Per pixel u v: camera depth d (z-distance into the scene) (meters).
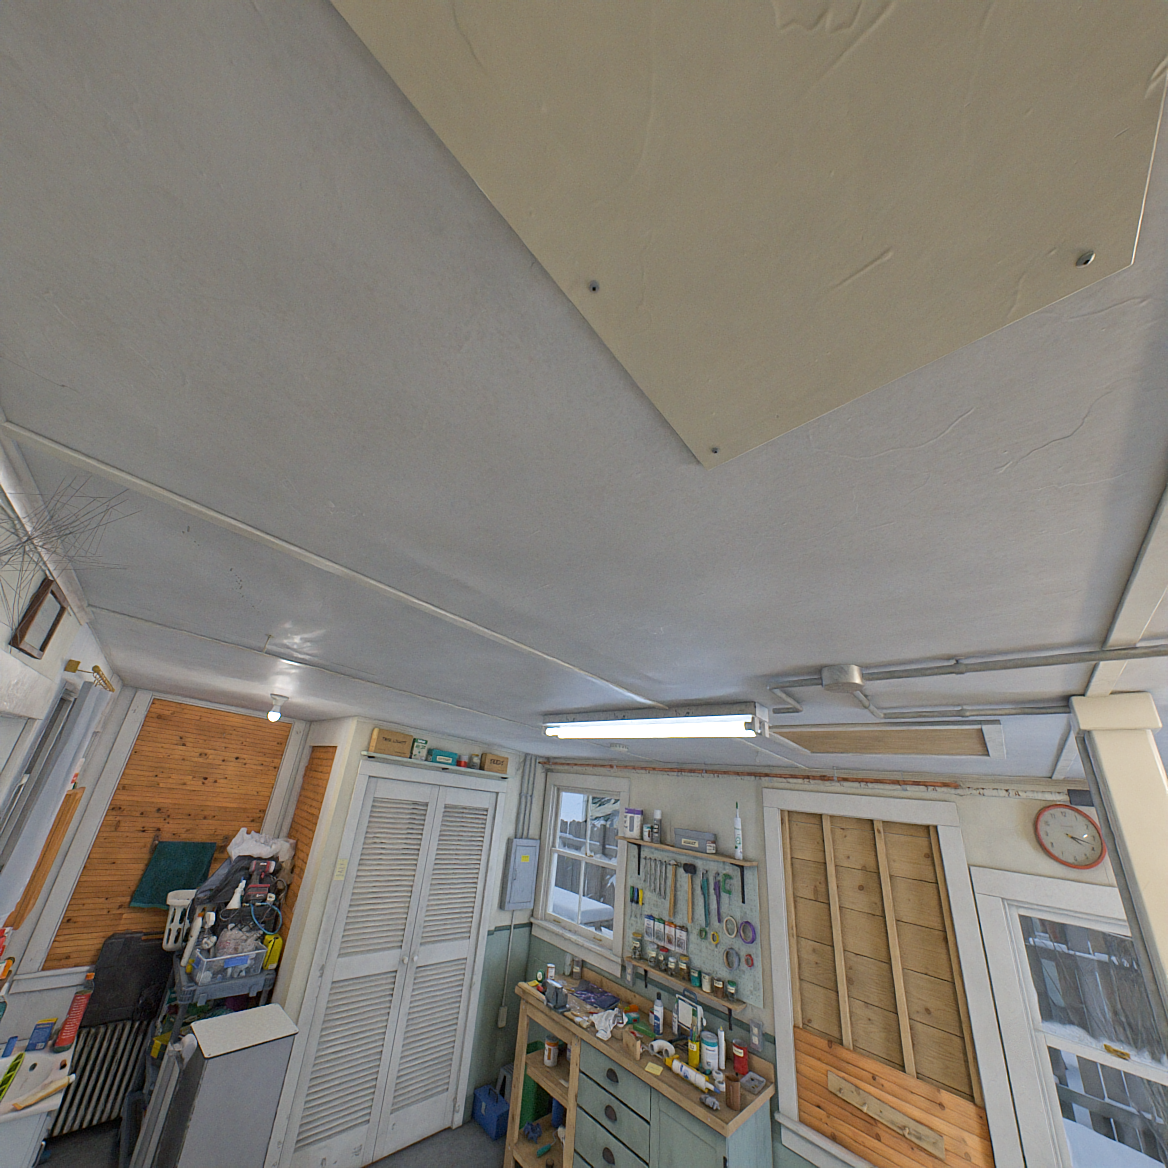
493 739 3.713
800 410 0.424
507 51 0.240
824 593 0.758
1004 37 0.217
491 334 0.400
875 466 0.486
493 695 1.954
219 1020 2.463
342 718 3.604
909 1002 2.280
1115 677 0.908
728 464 0.510
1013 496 0.501
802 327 0.353
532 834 4.444
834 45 0.225
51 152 0.315
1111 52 0.217
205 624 1.453
